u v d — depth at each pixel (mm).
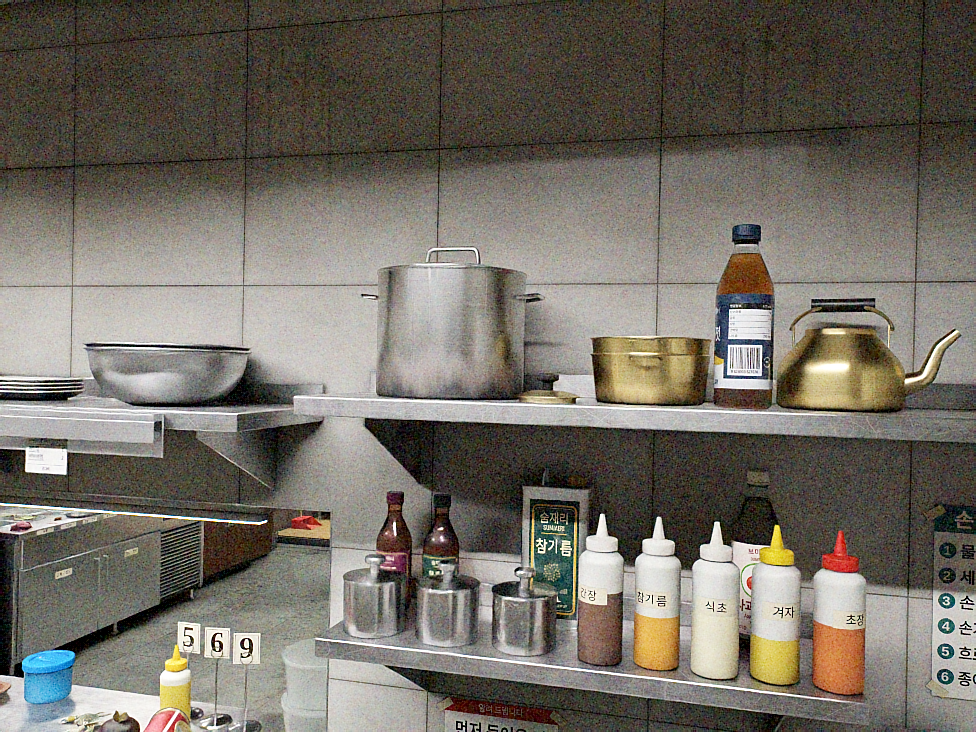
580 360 1437
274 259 1591
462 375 1217
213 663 5012
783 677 1128
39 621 4781
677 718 1394
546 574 1349
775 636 1129
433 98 1507
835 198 1330
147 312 1664
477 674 1213
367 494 1541
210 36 1627
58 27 1719
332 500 1559
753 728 1363
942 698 1288
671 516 1397
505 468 1472
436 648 1245
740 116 1368
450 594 1249
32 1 1735
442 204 1502
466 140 1491
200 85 1633
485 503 1481
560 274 1446
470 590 1263
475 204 1486
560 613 1344
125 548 5468
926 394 1287
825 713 1090
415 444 1482
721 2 1376
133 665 4958
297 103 1578
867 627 1318
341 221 1554
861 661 1105
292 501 1581
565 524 1342
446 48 1500
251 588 6676
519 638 1217
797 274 1345
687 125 1390
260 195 1599
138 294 1670
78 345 1707
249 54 1604
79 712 1973
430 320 1217
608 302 1424
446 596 1249
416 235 1515
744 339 1132
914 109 1300
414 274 1225
